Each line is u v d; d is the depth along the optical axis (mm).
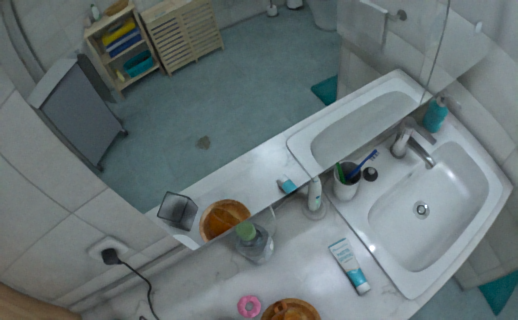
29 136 252
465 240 624
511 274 1130
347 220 721
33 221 340
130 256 602
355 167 702
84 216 418
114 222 480
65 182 344
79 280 547
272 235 728
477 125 761
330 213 746
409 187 863
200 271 707
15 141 237
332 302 624
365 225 706
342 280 649
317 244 708
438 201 827
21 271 381
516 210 681
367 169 780
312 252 699
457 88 775
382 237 798
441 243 734
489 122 696
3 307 274
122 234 521
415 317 1220
